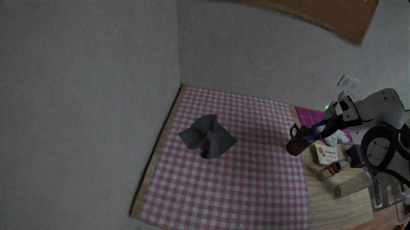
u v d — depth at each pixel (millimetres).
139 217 358
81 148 202
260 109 692
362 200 308
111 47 238
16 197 68
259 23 483
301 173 455
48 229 103
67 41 139
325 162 447
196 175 468
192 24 550
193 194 422
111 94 271
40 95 116
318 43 453
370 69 399
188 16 526
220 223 358
